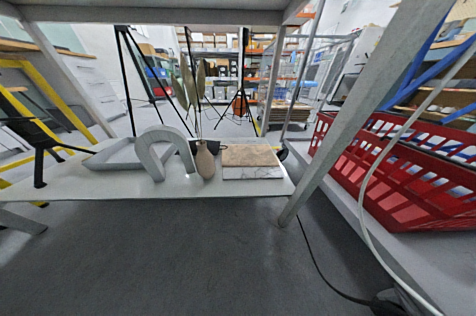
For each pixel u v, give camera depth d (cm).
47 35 126.0
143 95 269.7
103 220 46.6
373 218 32.9
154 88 288.7
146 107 228.3
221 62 355.9
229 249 38.9
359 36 197.2
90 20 40.3
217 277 33.4
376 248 26.4
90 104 57.6
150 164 34.8
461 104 132.0
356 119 17.5
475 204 18.4
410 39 12.1
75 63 117.6
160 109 215.5
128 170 44.6
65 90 119.9
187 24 41.6
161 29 334.0
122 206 51.8
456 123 135.1
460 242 28.2
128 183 39.1
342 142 20.1
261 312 28.4
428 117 154.3
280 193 36.0
